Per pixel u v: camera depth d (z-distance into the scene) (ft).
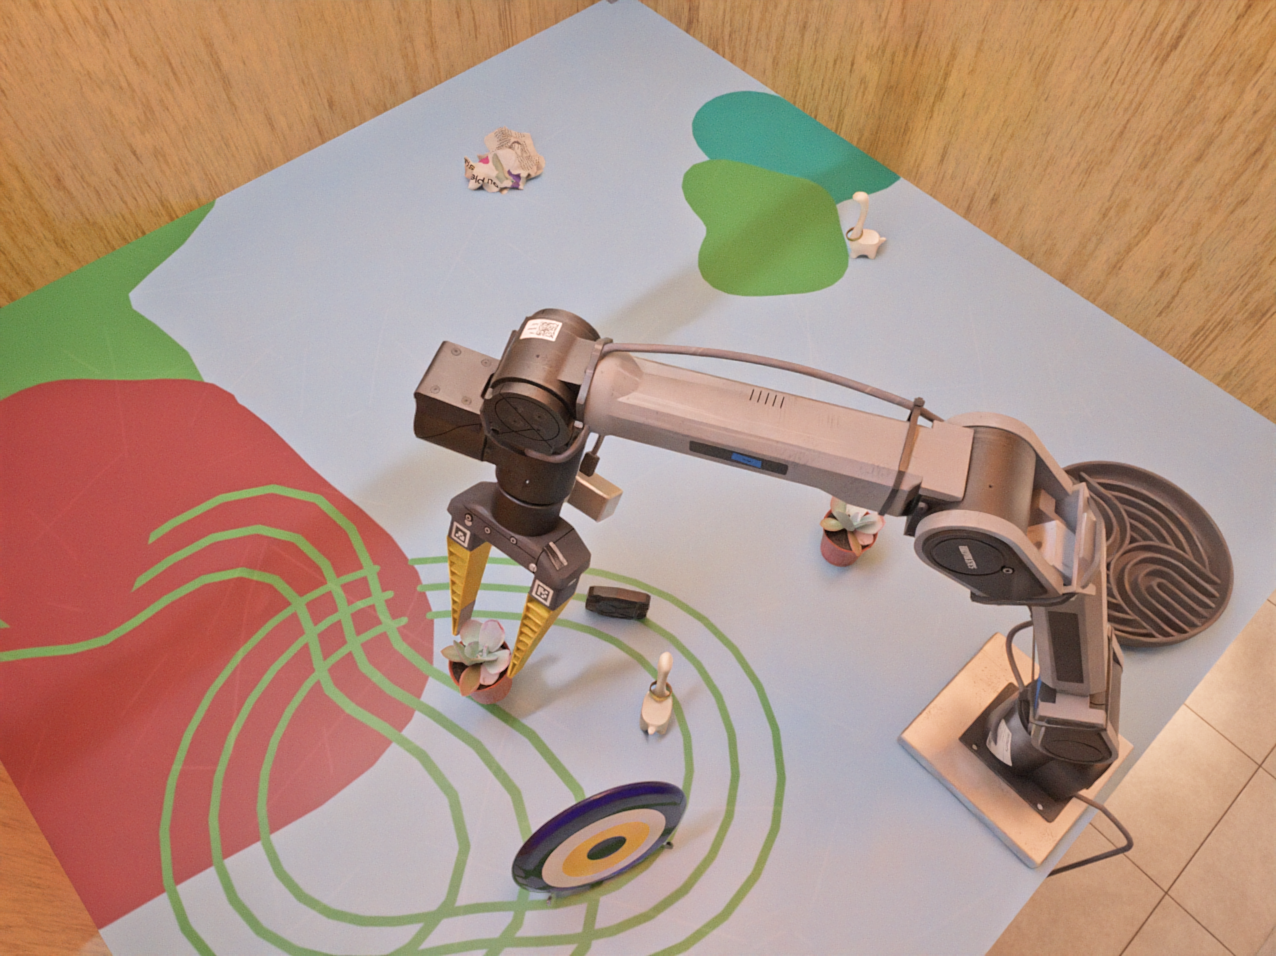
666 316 3.604
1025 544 1.666
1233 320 3.295
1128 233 3.398
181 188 3.726
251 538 3.068
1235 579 3.083
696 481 3.224
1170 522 3.112
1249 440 3.371
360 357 3.464
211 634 2.895
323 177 3.949
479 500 2.267
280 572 3.008
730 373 3.469
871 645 2.931
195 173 3.725
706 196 3.950
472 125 4.143
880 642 2.936
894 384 3.462
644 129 4.159
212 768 2.688
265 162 3.914
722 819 2.650
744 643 2.923
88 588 2.964
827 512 2.985
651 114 4.213
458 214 3.858
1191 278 3.319
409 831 2.612
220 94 3.579
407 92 4.185
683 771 2.715
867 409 3.400
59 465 3.192
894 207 3.944
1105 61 3.097
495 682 2.554
